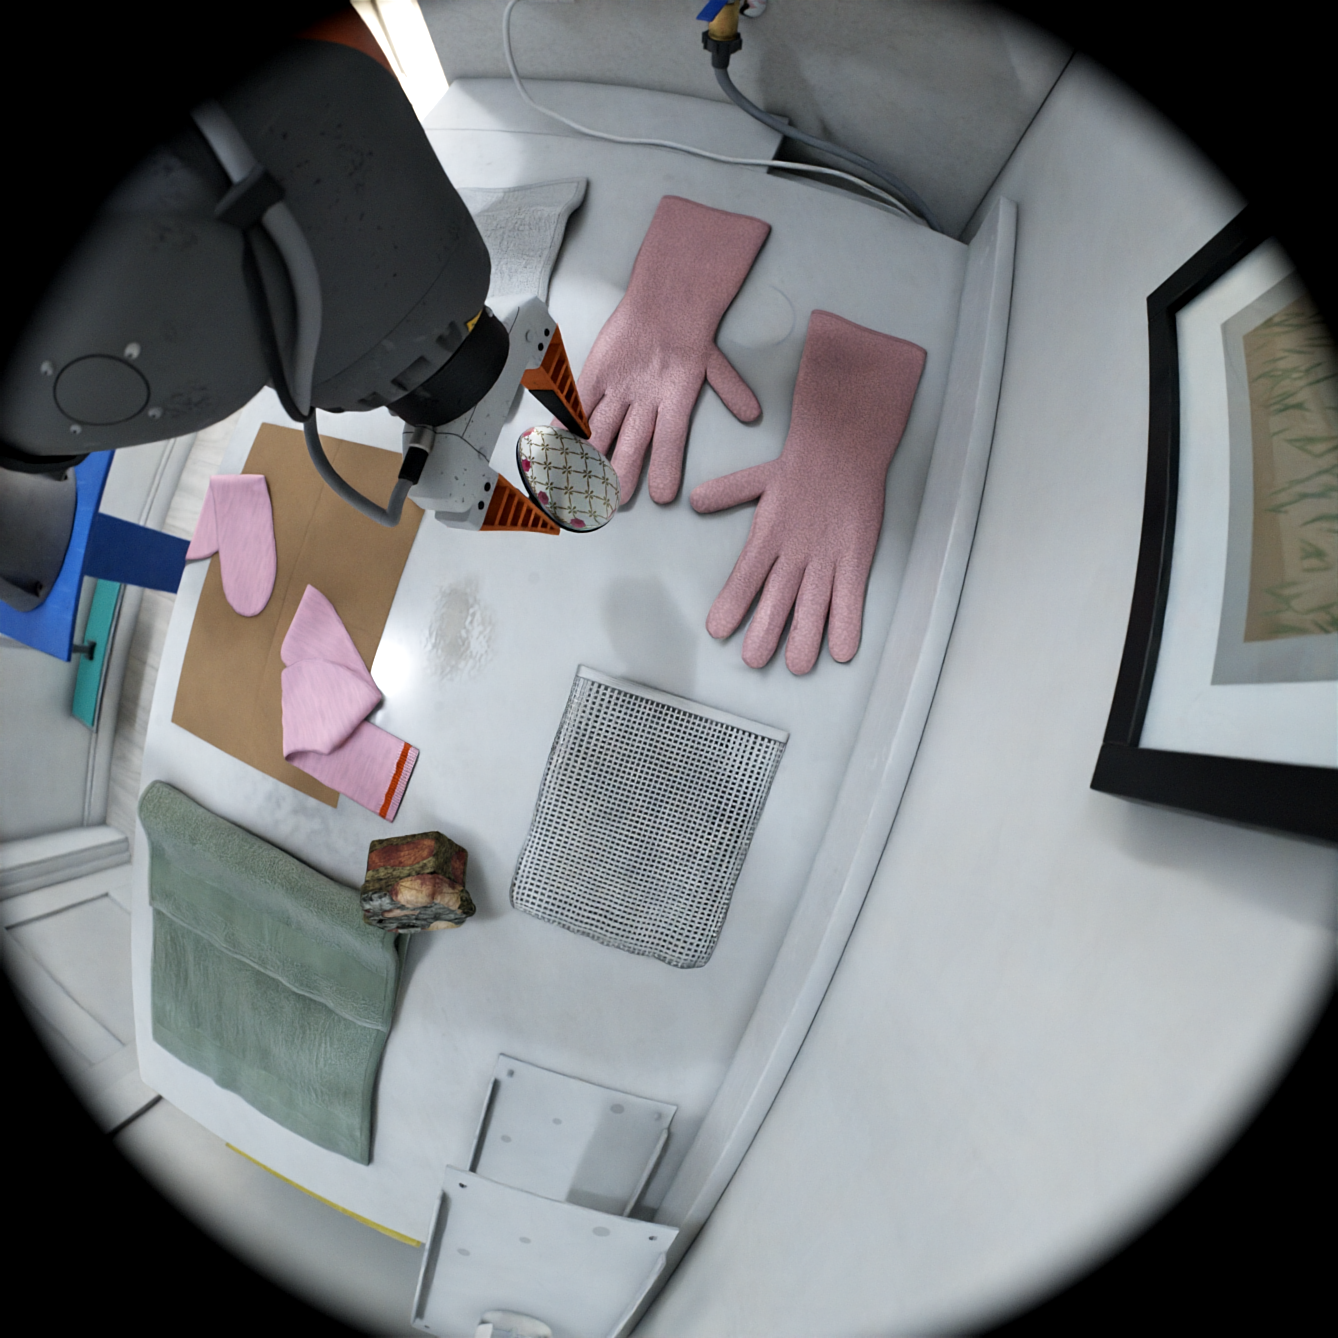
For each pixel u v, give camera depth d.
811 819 0.494
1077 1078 0.150
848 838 0.431
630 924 0.482
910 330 0.509
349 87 0.102
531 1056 0.486
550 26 0.431
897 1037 0.282
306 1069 0.474
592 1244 0.316
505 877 0.492
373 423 0.505
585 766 0.486
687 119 0.518
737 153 0.516
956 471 0.430
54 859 1.047
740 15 0.380
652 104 0.519
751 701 0.497
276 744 0.494
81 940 0.945
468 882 0.492
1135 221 0.227
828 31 0.377
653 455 0.494
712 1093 0.485
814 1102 0.336
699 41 0.432
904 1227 0.185
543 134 0.518
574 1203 0.476
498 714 0.497
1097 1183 0.113
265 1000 0.477
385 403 0.222
